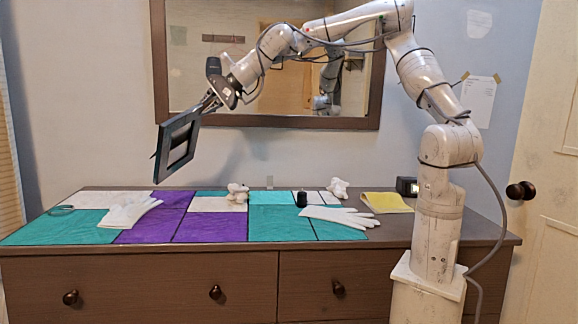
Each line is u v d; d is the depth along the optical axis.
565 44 0.956
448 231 0.683
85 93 1.202
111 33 1.169
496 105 1.383
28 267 0.829
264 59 0.935
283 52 0.957
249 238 0.891
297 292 0.927
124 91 1.215
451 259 0.694
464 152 0.650
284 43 0.913
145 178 1.291
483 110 1.380
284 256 0.899
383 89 1.317
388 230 0.976
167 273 0.873
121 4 1.153
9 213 1.156
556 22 0.975
